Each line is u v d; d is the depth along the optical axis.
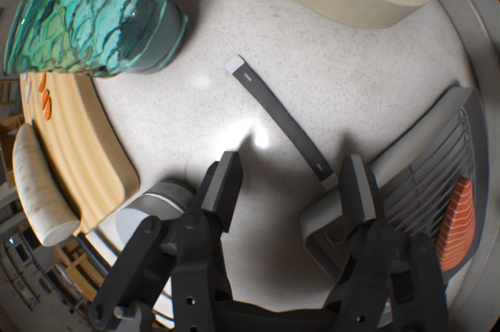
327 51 0.101
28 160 0.114
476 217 0.084
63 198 0.151
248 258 0.157
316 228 0.101
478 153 0.071
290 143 0.123
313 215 0.114
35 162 0.124
